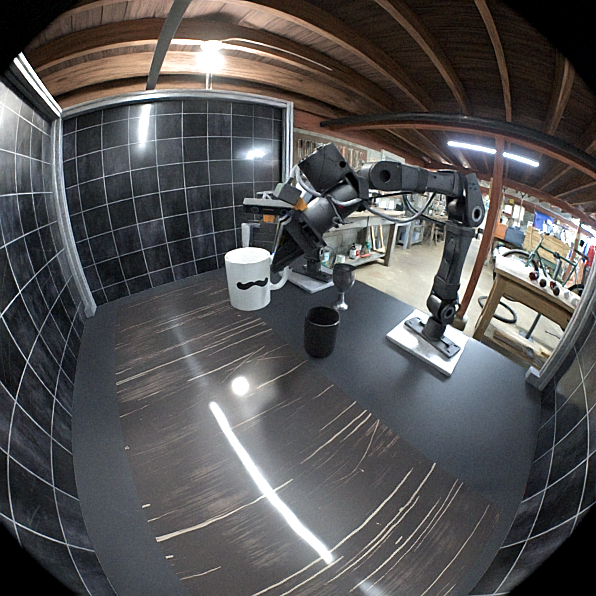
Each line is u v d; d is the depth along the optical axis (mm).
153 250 804
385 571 121
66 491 133
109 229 647
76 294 583
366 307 747
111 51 377
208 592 89
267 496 255
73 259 560
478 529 126
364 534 188
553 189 1801
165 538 158
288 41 744
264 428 369
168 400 402
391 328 641
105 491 192
